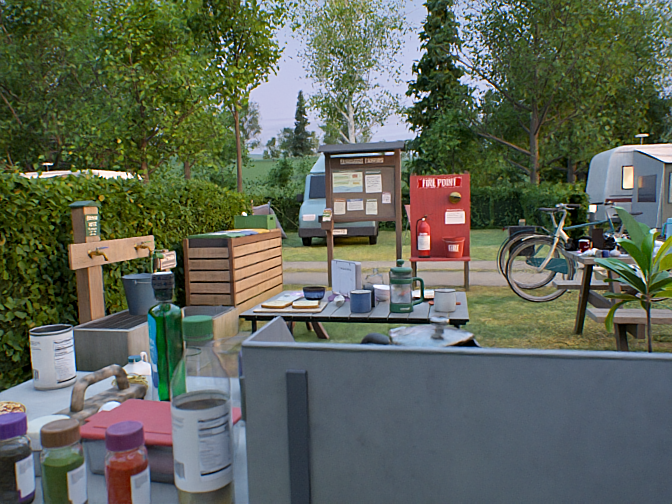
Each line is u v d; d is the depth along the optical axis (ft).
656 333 14.662
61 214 12.010
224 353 13.666
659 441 1.351
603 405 1.371
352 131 75.681
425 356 1.456
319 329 15.031
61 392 3.284
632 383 1.351
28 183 11.302
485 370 1.426
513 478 1.438
